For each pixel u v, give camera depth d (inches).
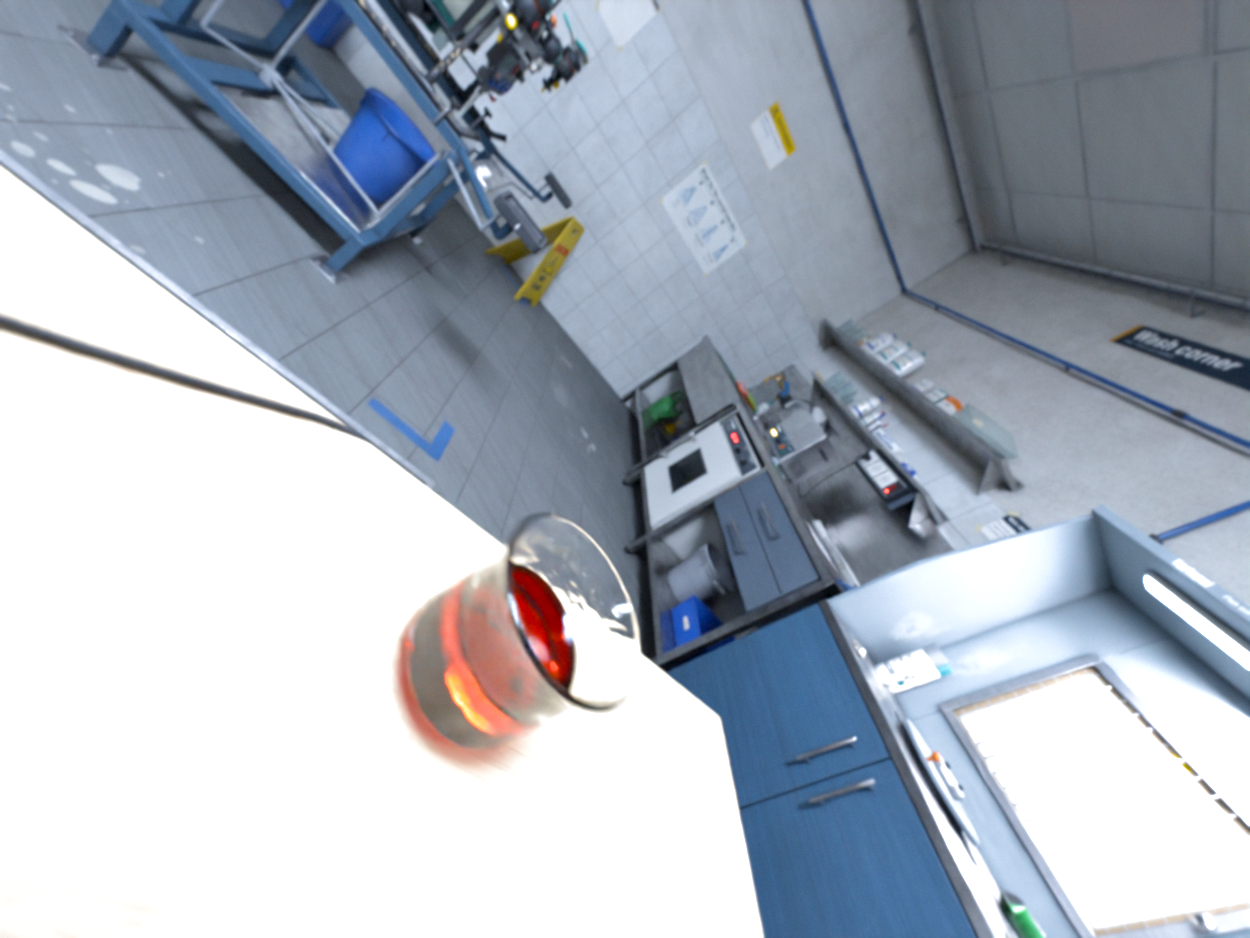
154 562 5.55
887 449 98.08
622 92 113.94
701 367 133.29
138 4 52.38
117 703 4.77
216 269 50.24
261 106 60.92
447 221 110.46
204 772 5.01
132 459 5.90
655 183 124.40
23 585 4.69
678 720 13.33
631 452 136.43
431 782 6.80
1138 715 54.08
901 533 90.56
